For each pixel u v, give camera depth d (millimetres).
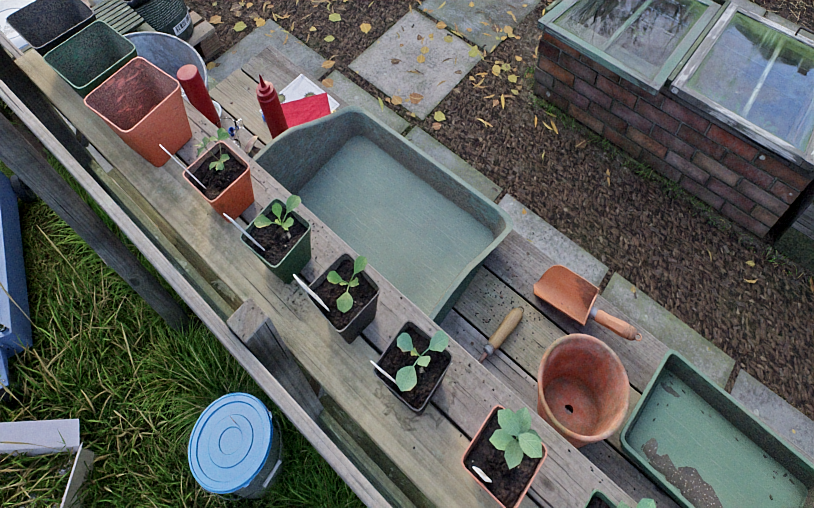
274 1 3098
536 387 1118
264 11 3052
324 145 1372
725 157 2189
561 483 712
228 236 899
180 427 1750
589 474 717
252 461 1574
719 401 1074
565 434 930
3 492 1745
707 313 2139
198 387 1918
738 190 2242
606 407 1038
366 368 788
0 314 1911
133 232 757
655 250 2283
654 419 1081
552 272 1213
